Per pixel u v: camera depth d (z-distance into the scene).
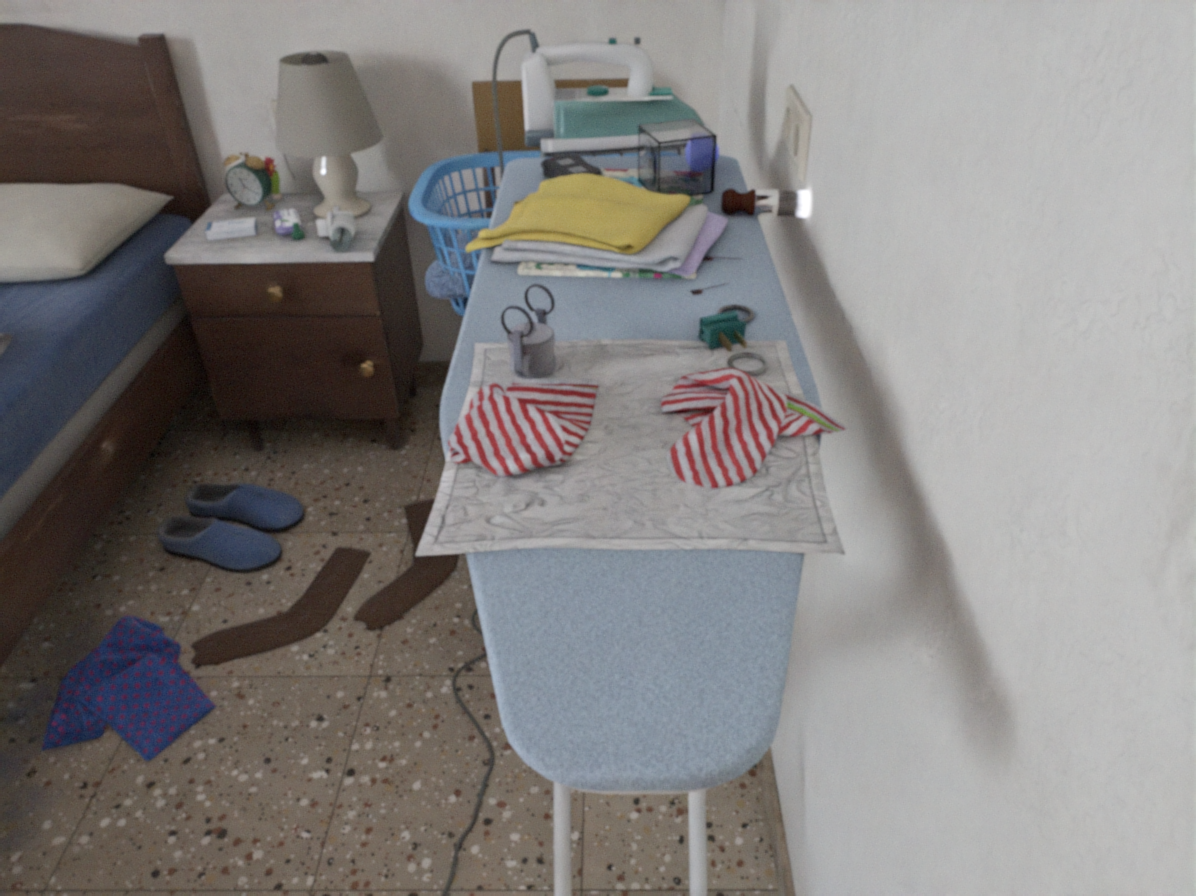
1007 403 0.563
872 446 0.860
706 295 0.964
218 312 1.968
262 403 2.104
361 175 2.166
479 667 1.682
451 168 1.945
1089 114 0.463
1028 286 0.533
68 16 1.968
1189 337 0.384
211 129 2.106
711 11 1.950
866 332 0.877
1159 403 0.406
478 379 0.833
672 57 2.005
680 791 0.517
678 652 0.566
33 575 1.512
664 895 1.328
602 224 1.039
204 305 1.958
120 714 1.592
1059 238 0.495
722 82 2.004
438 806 1.452
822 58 1.049
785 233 1.286
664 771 0.498
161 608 1.820
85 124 2.056
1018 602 0.550
